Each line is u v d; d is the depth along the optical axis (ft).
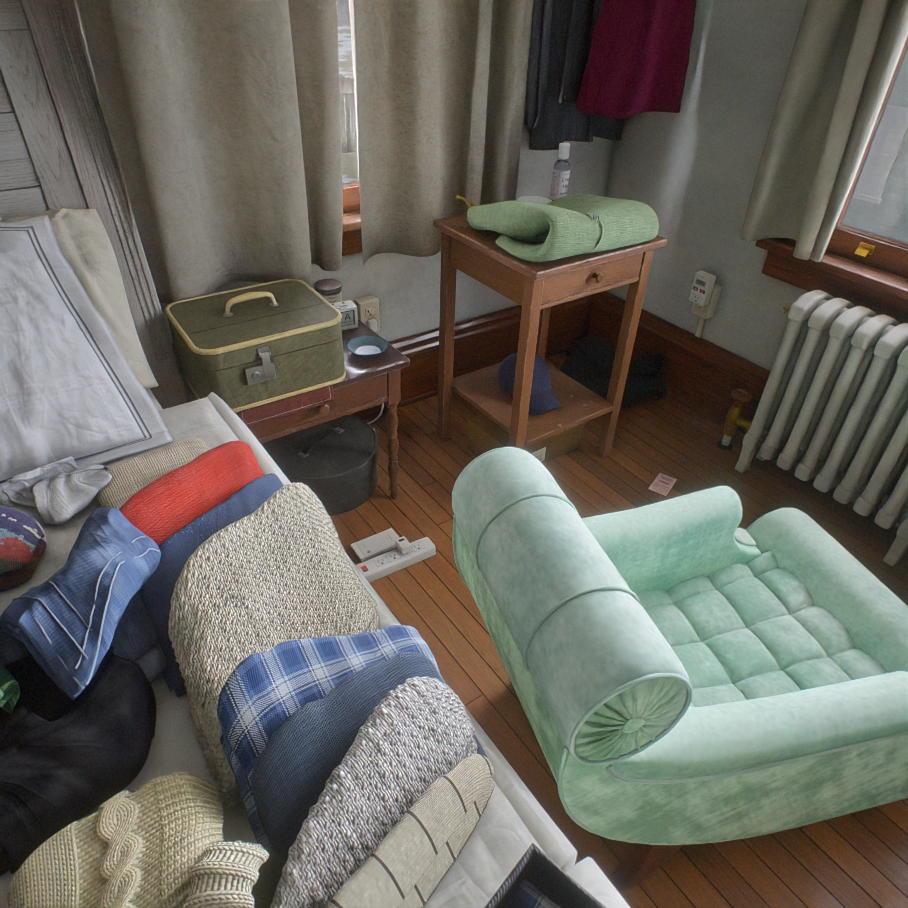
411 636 2.853
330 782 2.191
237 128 5.284
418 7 5.394
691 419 8.284
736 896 4.086
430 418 8.120
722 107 6.973
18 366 3.702
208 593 2.811
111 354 4.158
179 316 5.217
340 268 6.366
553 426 6.799
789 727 3.313
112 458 4.013
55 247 4.312
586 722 2.690
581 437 7.681
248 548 3.016
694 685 4.222
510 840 2.394
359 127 5.880
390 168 6.259
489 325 8.511
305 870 2.046
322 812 2.122
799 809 3.912
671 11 6.515
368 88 5.809
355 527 6.563
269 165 5.399
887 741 3.614
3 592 3.196
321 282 6.458
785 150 6.049
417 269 7.500
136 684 2.637
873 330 5.888
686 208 7.707
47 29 4.460
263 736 2.400
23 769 2.388
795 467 7.527
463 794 2.303
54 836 2.200
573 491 7.106
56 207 4.762
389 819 2.219
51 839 2.191
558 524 3.285
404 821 2.155
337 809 2.139
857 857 4.286
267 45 4.910
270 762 2.299
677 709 2.850
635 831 3.524
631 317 6.564
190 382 5.364
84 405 3.888
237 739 2.372
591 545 3.233
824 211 5.951
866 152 6.144
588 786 3.068
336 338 5.329
